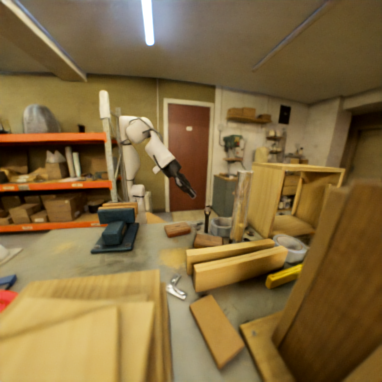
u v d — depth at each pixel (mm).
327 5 785
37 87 1674
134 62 1600
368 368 89
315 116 2547
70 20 978
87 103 1879
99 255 434
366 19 851
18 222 1612
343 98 2114
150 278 249
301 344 158
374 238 98
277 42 1210
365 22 875
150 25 1052
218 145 2497
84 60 1498
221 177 2263
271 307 283
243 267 340
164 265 409
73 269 370
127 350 117
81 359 99
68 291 210
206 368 191
